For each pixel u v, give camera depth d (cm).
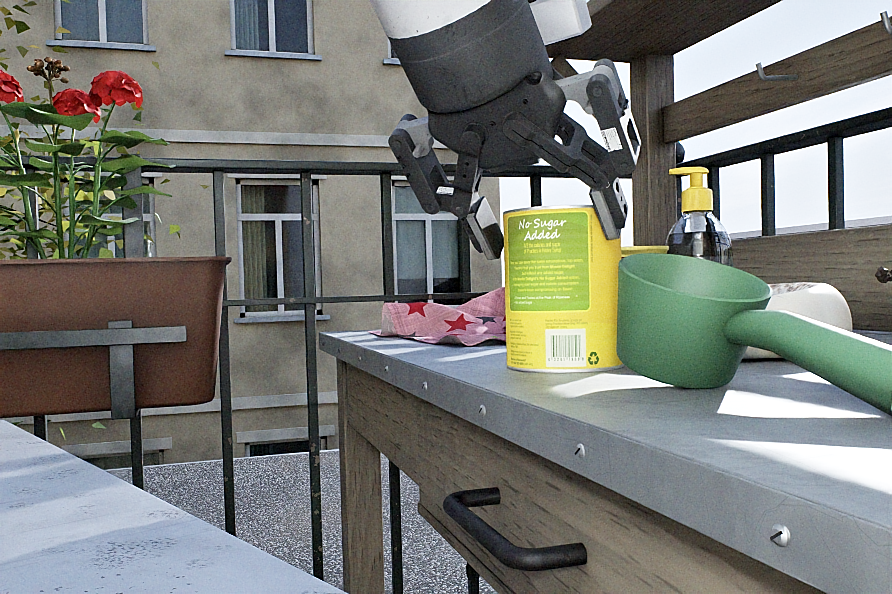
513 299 50.7
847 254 78.9
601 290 49.1
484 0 39.0
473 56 40.2
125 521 31.2
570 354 48.7
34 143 72.1
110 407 78.9
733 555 26.4
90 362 77.8
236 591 23.6
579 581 37.4
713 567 27.4
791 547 20.6
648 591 31.5
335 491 342.7
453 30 39.4
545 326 49.0
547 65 43.0
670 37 101.5
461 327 86.1
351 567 97.9
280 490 345.9
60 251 81.5
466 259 111.4
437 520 61.7
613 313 49.8
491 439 48.2
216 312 81.3
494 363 55.8
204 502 330.1
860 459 24.0
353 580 98.0
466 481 53.2
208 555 26.9
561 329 48.7
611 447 29.6
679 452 25.6
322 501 327.3
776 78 84.0
